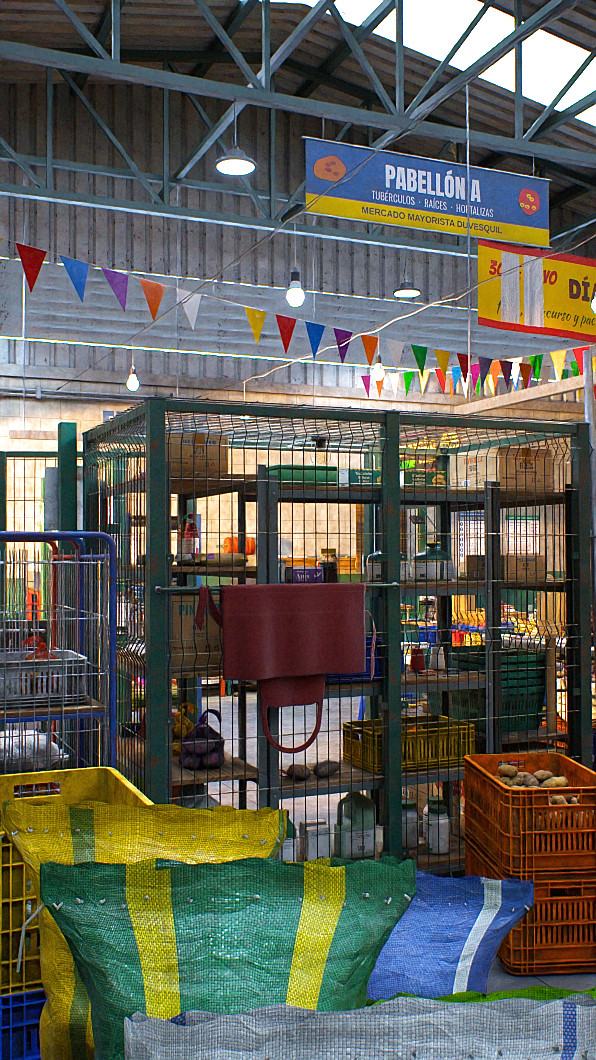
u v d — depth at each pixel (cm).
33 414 1007.1
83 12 902.6
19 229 1015.2
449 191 794.6
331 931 123.2
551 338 1281.7
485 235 807.3
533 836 340.7
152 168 1071.6
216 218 988.7
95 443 475.8
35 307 1020.6
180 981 118.6
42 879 125.0
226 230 1103.6
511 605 1153.6
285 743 760.6
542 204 830.3
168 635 371.3
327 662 390.9
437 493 425.4
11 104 1018.0
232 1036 92.9
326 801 582.0
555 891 400.1
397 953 171.4
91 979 121.7
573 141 1120.8
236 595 375.8
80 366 1036.8
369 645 414.3
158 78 697.7
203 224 1096.3
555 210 1281.5
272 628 381.3
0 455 495.7
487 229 808.2
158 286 642.2
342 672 392.0
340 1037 93.3
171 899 124.5
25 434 927.2
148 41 973.4
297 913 124.0
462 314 1223.4
